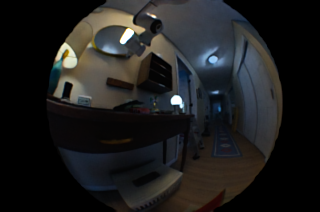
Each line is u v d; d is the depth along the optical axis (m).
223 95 4.844
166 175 0.319
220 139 1.341
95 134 0.097
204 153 0.925
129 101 0.261
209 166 0.535
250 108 0.743
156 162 0.494
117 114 0.129
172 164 0.749
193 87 1.821
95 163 0.164
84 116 0.069
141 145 0.197
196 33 0.803
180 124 0.400
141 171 0.338
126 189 0.119
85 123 0.082
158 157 0.611
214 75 2.298
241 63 0.747
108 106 0.351
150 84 0.493
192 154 0.981
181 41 1.113
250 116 0.724
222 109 6.052
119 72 0.414
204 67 1.956
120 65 0.415
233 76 1.620
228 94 3.102
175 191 0.246
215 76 2.352
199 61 1.717
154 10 0.340
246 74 0.711
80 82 0.185
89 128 0.088
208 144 1.263
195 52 1.391
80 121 0.071
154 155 0.577
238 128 1.430
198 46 1.163
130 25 0.400
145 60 0.503
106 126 0.126
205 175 0.393
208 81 2.915
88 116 0.076
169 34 0.945
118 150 0.136
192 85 1.847
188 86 2.123
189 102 2.040
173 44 1.212
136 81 0.529
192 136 0.972
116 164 0.288
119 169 0.286
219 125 3.215
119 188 0.104
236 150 0.576
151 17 0.136
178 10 0.329
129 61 0.474
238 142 0.790
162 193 0.151
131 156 0.404
